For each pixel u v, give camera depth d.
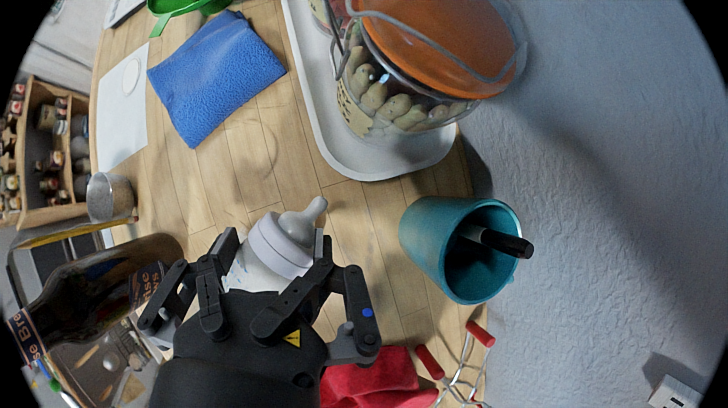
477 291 0.157
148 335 0.065
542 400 0.154
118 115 0.136
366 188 0.214
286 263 0.148
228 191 0.188
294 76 0.184
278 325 0.083
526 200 0.162
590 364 0.097
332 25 0.060
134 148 0.152
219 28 0.145
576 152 0.100
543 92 0.107
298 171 0.199
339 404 0.226
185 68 0.143
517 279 0.196
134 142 0.151
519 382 0.204
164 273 0.141
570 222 0.119
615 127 0.065
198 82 0.142
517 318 0.204
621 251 0.077
